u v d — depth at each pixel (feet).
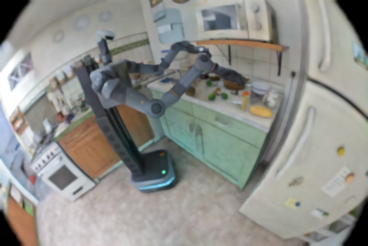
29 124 2.499
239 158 2.802
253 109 1.930
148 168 3.979
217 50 3.241
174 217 3.281
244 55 2.716
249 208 2.325
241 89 2.748
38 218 2.052
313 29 0.305
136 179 3.686
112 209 3.574
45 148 2.526
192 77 2.049
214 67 1.880
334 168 0.530
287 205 1.310
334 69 0.320
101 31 1.443
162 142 6.059
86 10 2.491
